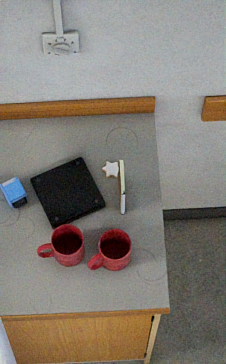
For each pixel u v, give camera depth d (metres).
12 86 2.056
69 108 2.151
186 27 1.843
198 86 2.107
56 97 2.124
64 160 2.148
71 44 1.865
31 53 1.914
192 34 1.872
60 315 1.989
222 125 2.329
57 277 2.026
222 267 2.969
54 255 2.020
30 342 2.364
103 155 2.153
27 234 2.069
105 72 2.017
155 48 1.923
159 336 2.871
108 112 2.185
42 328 2.191
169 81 2.075
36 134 2.177
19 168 2.139
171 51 1.939
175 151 2.482
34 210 2.094
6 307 1.996
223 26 1.845
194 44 1.914
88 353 2.571
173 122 2.296
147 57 1.960
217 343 2.860
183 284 2.945
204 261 2.978
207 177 2.688
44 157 2.151
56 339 2.339
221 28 1.853
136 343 2.455
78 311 1.993
